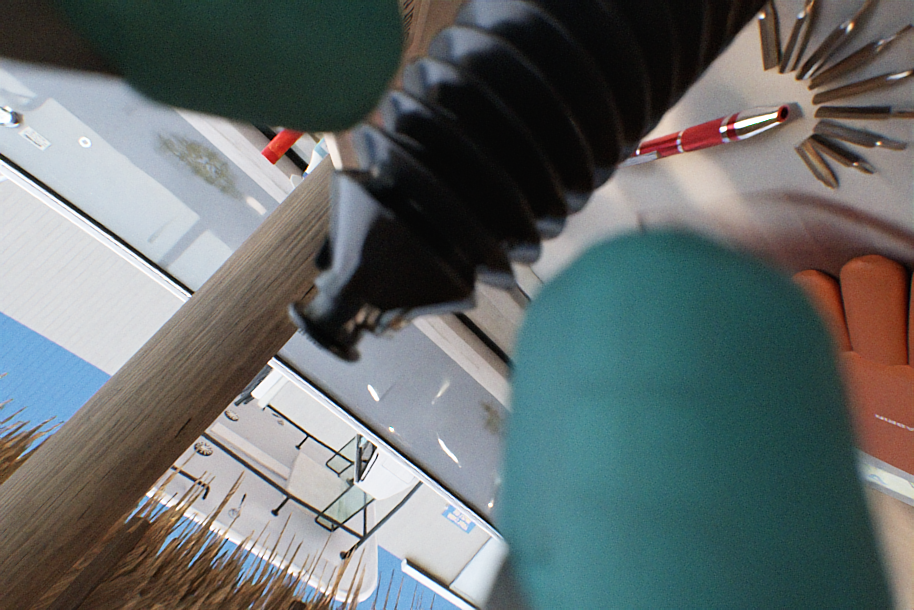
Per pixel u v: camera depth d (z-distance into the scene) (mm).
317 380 2755
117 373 652
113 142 2280
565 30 60
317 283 74
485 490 3256
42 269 13151
